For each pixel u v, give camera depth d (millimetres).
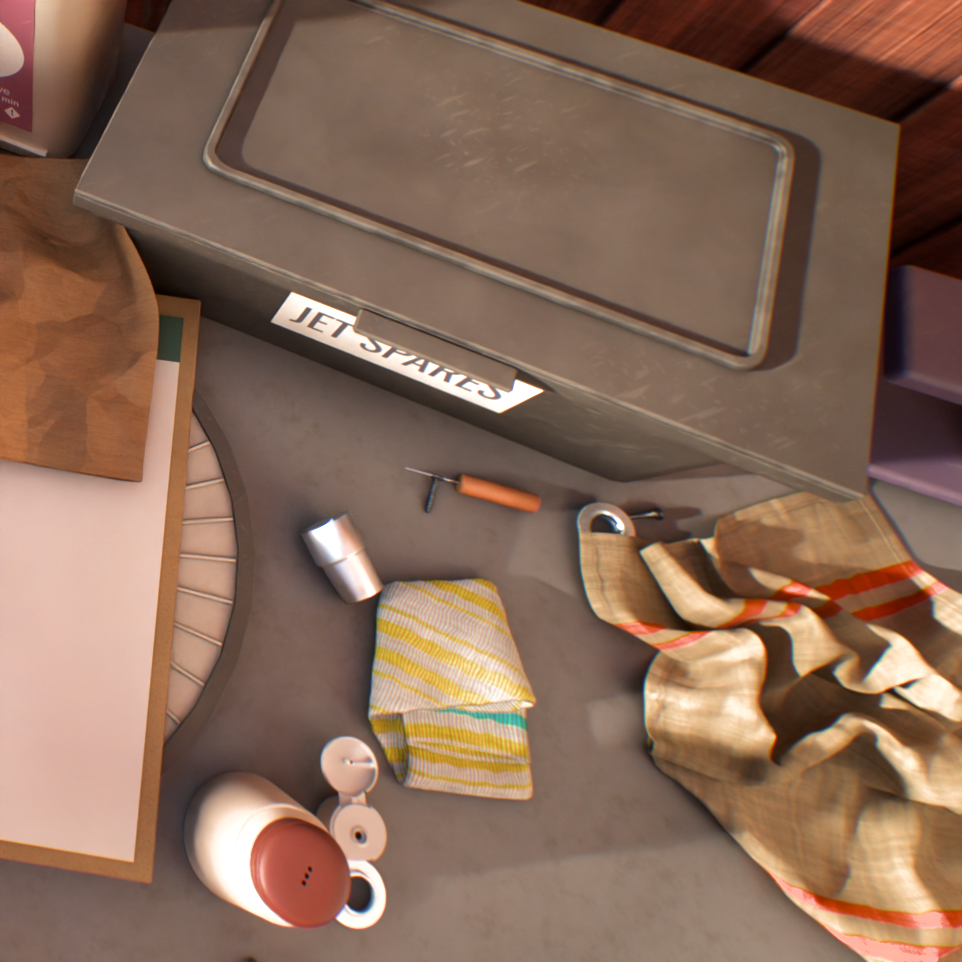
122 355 495
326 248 435
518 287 425
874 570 498
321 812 443
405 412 534
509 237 437
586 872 442
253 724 467
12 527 477
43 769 431
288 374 543
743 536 505
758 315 419
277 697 472
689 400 405
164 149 456
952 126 585
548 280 428
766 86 475
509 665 455
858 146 460
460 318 421
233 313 531
